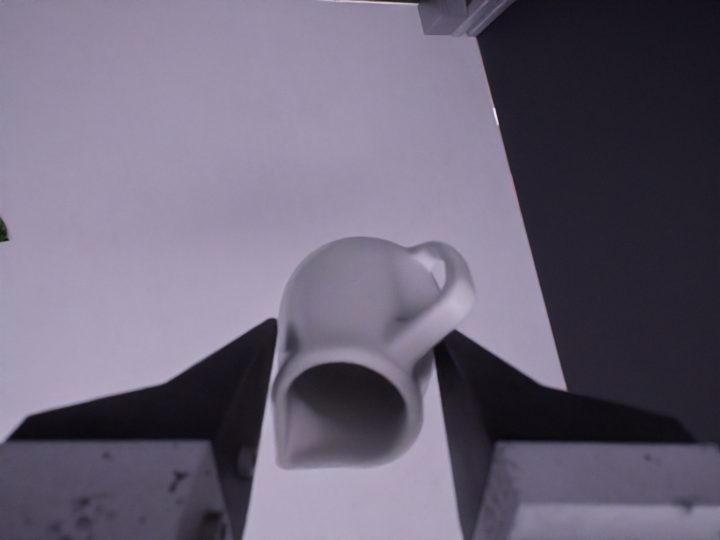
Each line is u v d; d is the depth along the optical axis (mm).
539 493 65
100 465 68
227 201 384
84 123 344
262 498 371
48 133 333
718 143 341
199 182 376
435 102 494
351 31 457
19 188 322
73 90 343
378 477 417
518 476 67
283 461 129
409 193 466
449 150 495
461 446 96
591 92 420
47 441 72
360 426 140
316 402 148
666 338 412
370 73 461
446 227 482
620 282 439
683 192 370
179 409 82
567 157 459
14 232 318
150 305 350
